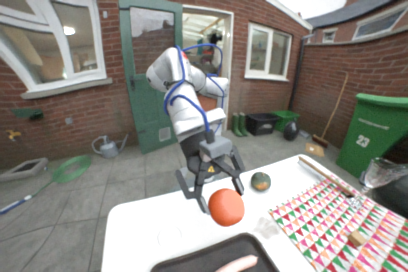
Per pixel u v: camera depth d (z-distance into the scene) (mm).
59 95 1345
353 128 1342
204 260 262
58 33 1090
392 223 286
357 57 1469
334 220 313
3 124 1215
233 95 2313
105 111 1704
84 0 1043
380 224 284
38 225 827
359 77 1510
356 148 1340
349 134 1408
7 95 1125
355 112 1284
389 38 1219
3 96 1120
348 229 282
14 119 1229
